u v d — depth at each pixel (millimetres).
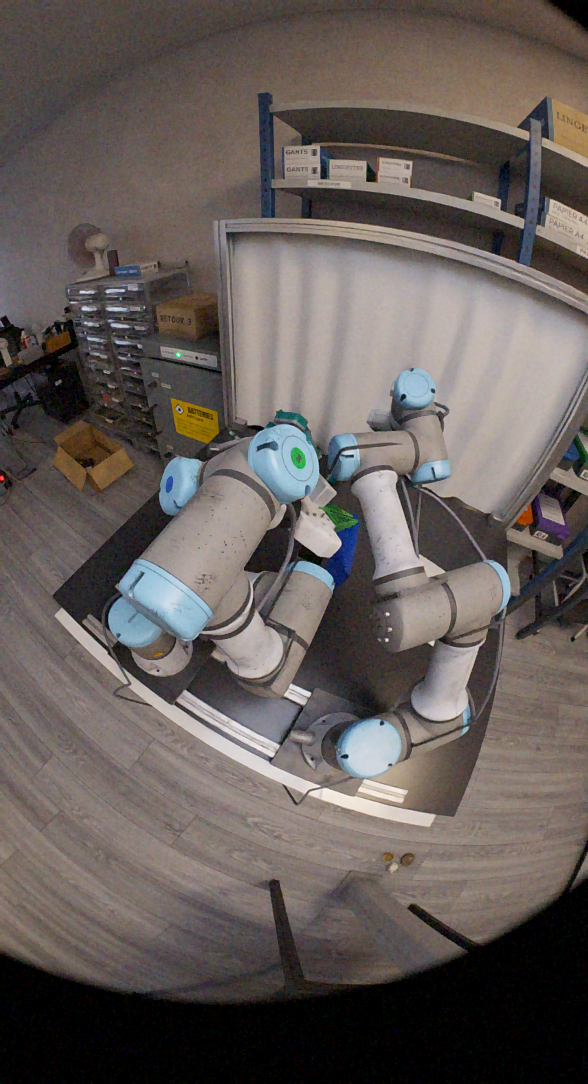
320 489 341
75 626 613
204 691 513
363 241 601
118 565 747
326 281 725
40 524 1690
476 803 422
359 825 515
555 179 336
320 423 1028
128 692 1007
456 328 600
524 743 544
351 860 386
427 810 243
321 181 641
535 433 583
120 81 828
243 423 1143
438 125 396
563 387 476
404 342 707
